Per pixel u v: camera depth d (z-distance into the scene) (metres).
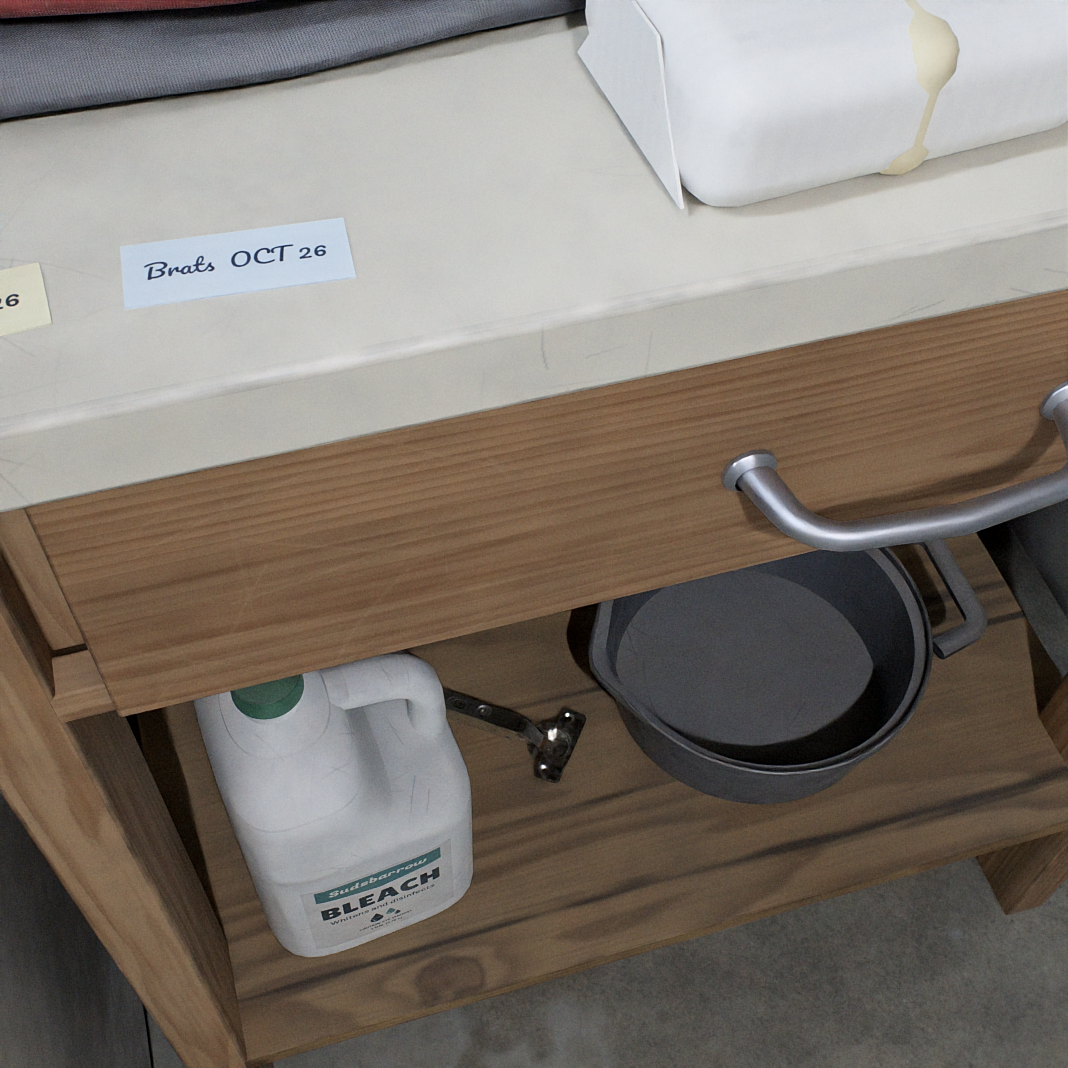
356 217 0.400
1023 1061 1.142
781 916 1.209
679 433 0.458
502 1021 1.150
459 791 0.872
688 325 0.397
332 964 0.955
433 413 0.395
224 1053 0.889
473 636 1.113
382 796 0.829
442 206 0.404
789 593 1.141
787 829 1.022
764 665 1.100
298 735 0.788
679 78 0.380
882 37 0.377
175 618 0.459
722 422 0.461
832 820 1.027
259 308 0.378
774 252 0.396
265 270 0.386
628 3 0.393
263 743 0.784
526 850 1.007
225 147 0.417
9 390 0.358
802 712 1.076
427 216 0.401
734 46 0.371
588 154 0.419
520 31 0.455
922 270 0.408
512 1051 1.136
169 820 0.781
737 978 1.176
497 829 1.016
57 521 0.403
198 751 1.047
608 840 1.014
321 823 0.789
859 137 0.389
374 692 0.817
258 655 0.492
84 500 0.399
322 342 0.371
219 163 0.413
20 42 0.418
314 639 0.494
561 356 0.391
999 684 1.099
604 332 0.388
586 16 0.433
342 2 0.443
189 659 0.481
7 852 0.774
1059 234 0.413
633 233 0.399
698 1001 1.164
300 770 0.783
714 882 0.997
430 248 0.393
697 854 1.009
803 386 0.458
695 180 0.392
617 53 0.411
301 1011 0.936
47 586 0.487
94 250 0.390
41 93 0.409
